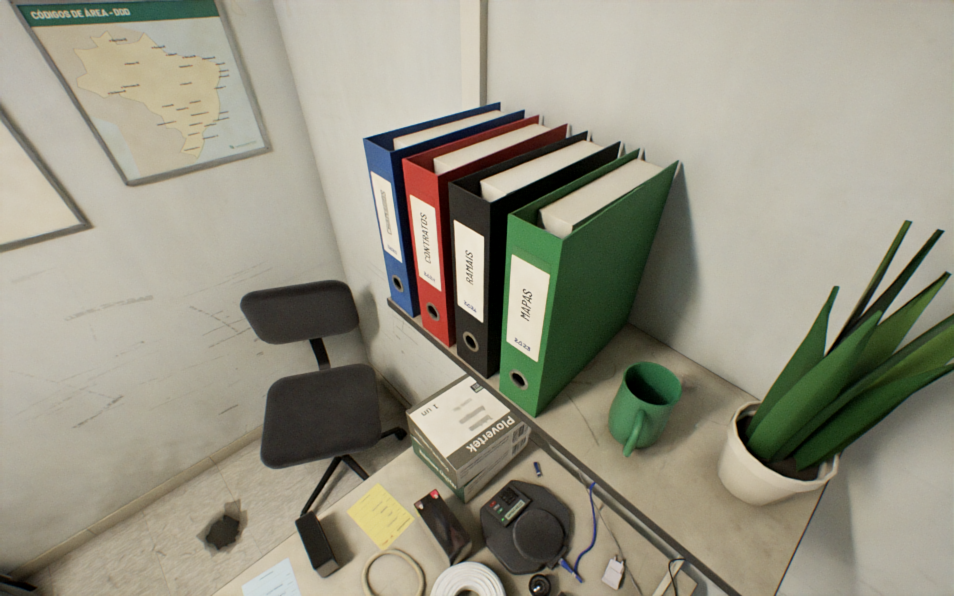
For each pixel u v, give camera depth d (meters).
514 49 0.707
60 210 1.142
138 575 1.609
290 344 1.907
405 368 1.923
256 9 1.220
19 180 1.065
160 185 1.270
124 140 1.158
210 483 1.876
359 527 1.052
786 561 0.502
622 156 0.592
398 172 0.615
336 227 1.727
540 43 0.667
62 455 1.469
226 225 1.459
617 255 0.577
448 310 0.694
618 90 0.611
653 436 0.581
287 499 1.831
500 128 0.671
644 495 0.558
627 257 0.615
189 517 1.767
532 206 0.489
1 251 1.113
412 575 0.975
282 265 1.684
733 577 0.488
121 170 1.185
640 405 0.542
